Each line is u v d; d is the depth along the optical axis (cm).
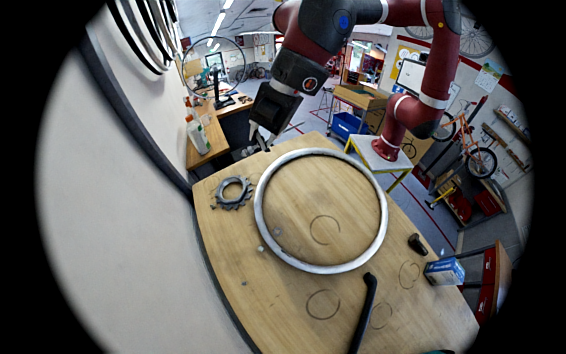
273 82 18.2
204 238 30.3
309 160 46.9
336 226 32.4
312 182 41.2
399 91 148.1
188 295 14.6
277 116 22.6
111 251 5.8
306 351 12.7
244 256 28.2
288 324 17.6
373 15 11.4
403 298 16.6
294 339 15.0
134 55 13.3
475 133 55.7
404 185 152.7
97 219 5.4
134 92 16.8
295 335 15.7
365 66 461.6
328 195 38.2
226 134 117.7
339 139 215.2
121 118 12.2
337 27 8.6
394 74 136.3
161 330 5.1
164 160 26.5
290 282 24.3
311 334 15.6
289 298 21.8
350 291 21.4
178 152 46.1
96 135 6.6
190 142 61.9
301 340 14.7
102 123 7.7
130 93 15.1
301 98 21.4
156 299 8.1
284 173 43.6
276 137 27.2
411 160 169.4
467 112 44.4
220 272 25.1
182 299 12.6
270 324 17.6
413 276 19.5
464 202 85.0
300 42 11.3
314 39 10.4
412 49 80.5
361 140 70.9
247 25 297.9
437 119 21.5
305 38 10.6
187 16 93.4
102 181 7.5
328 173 43.2
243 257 28.0
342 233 31.0
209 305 17.4
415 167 174.2
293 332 16.2
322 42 10.6
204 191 39.8
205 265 27.6
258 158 48.1
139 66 17.2
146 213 16.2
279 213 35.4
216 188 39.7
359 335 12.7
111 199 8.7
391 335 10.9
